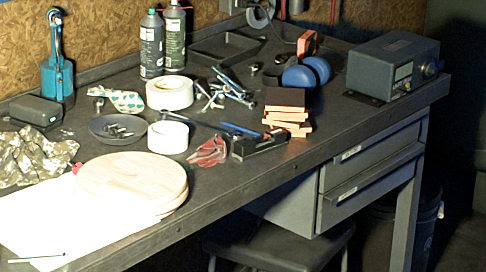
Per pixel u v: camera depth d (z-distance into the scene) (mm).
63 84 2861
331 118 2910
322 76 3051
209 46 3309
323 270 3901
